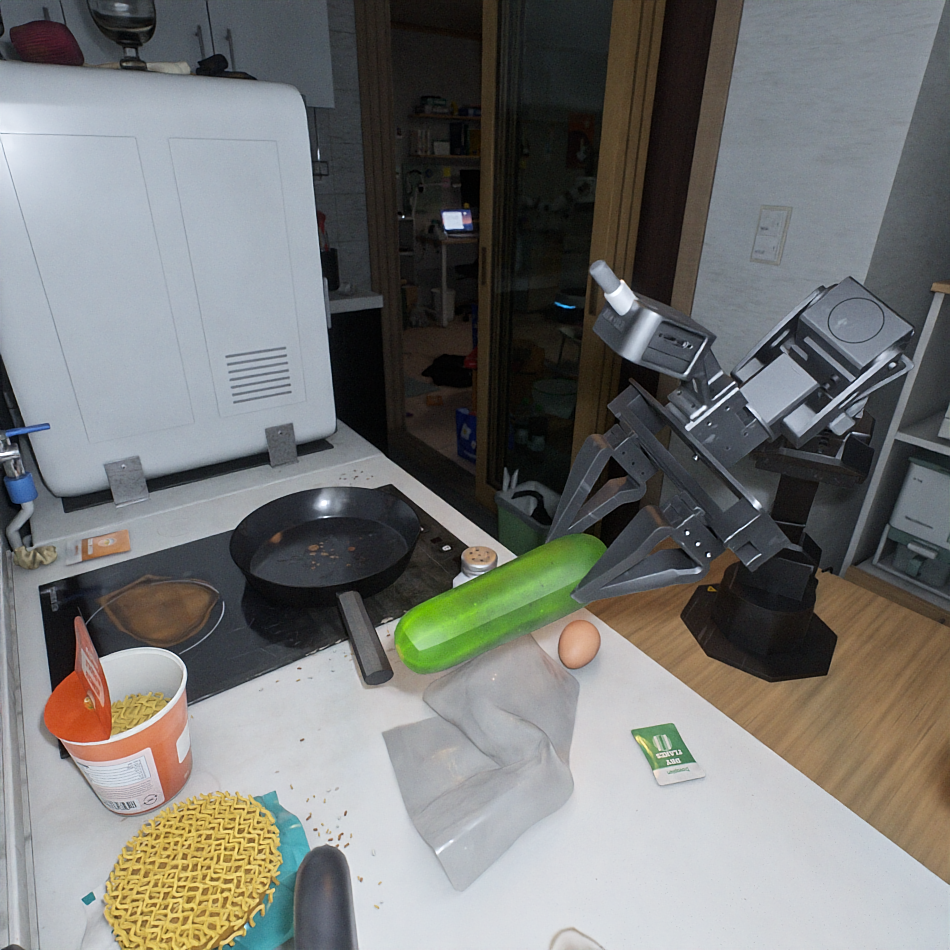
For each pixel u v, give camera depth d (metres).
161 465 1.011
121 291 0.884
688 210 1.513
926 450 1.503
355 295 2.410
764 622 0.851
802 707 0.797
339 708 0.608
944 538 1.454
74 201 0.815
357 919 0.441
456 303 6.237
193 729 0.584
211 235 0.923
